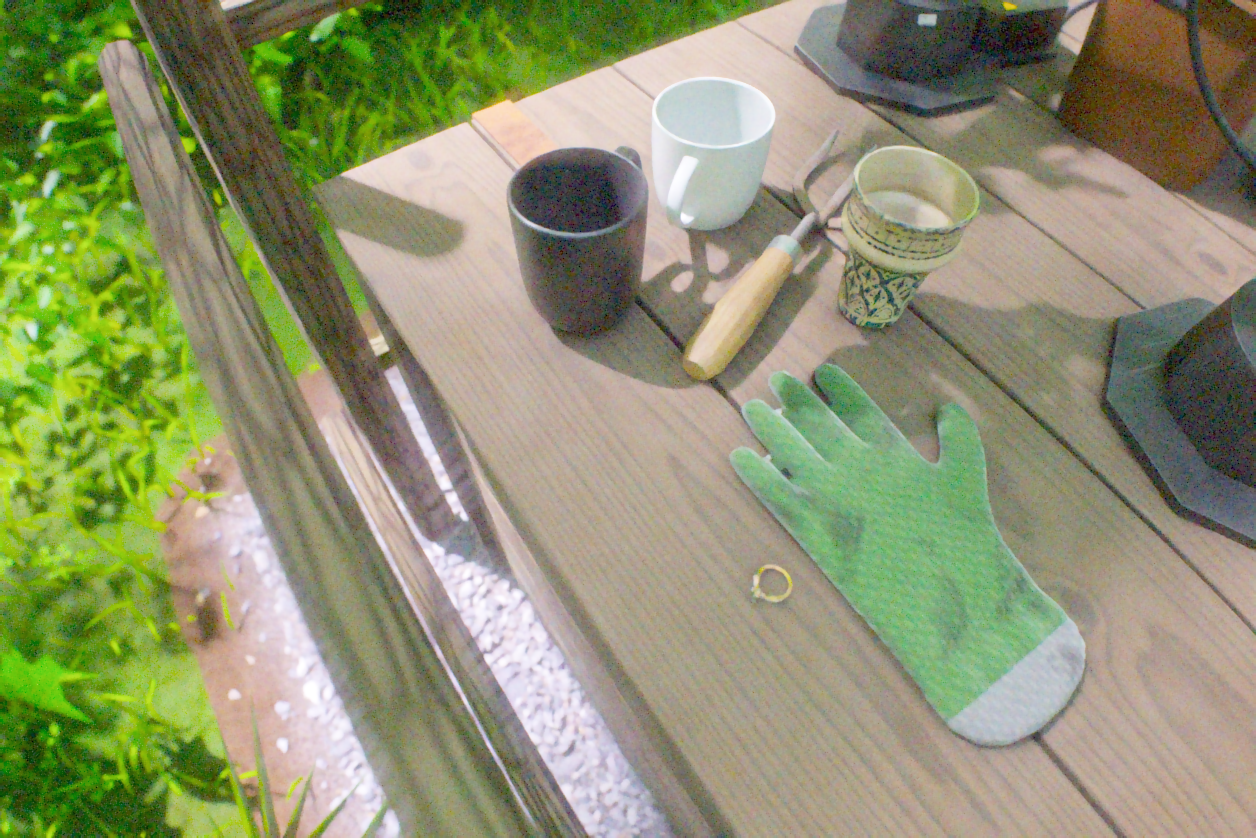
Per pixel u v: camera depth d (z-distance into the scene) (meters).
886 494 0.408
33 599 1.194
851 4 0.641
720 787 0.341
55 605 1.198
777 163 0.598
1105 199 0.571
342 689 0.243
